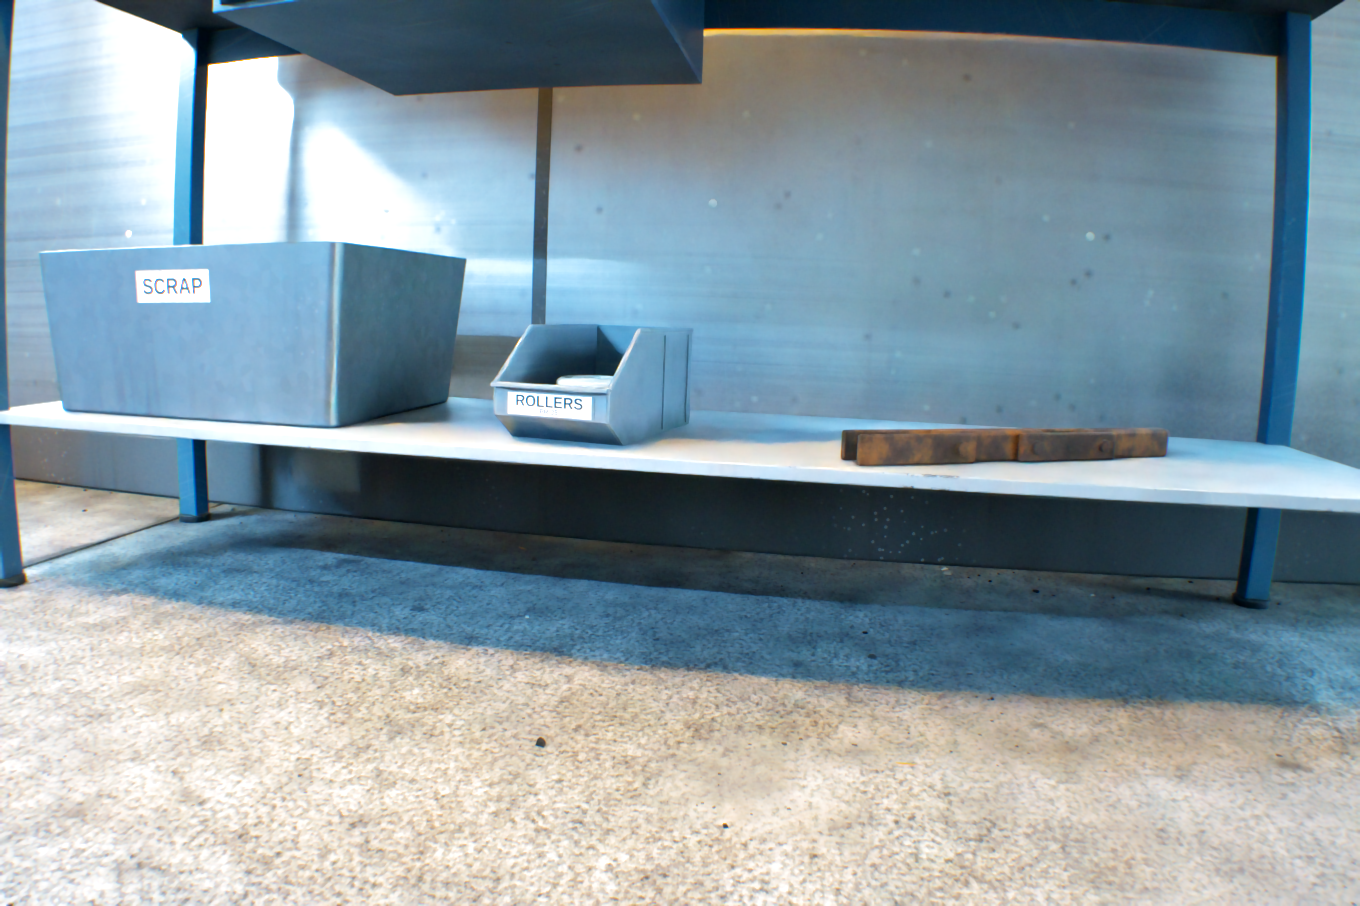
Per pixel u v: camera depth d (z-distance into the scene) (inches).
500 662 39.96
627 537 61.64
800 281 59.26
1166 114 53.30
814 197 58.37
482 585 51.11
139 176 67.76
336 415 41.58
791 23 50.80
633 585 52.34
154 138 67.07
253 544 56.84
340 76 63.37
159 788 26.73
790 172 58.44
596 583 52.46
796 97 57.71
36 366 72.28
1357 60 50.15
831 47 56.84
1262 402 48.33
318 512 66.02
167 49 65.89
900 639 44.36
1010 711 35.74
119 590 45.72
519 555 57.71
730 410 61.24
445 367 53.20
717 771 30.81
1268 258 53.17
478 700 35.83
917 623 46.77
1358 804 26.49
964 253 57.04
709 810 28.18
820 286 59.06
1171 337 55.12
